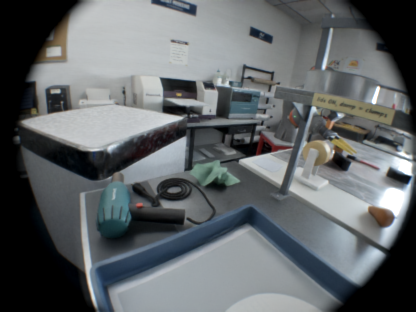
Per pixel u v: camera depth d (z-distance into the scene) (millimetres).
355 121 2939
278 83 3276
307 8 2647
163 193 557
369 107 272
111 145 627
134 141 741
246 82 3148
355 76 303
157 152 932
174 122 1048
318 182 719
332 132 823
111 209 364
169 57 2226
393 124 245
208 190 614
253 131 2649
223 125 2257
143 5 1809
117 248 356
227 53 2698
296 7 2711
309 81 380
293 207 578
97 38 1691
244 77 2908
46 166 702
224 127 2407
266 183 708
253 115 2597
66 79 1666
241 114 2445
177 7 2023
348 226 513
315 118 853
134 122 941
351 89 313
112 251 347
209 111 2124
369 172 943
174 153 1123
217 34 2478
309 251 349
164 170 1049
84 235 372
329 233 475
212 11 2296
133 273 311
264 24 2886
